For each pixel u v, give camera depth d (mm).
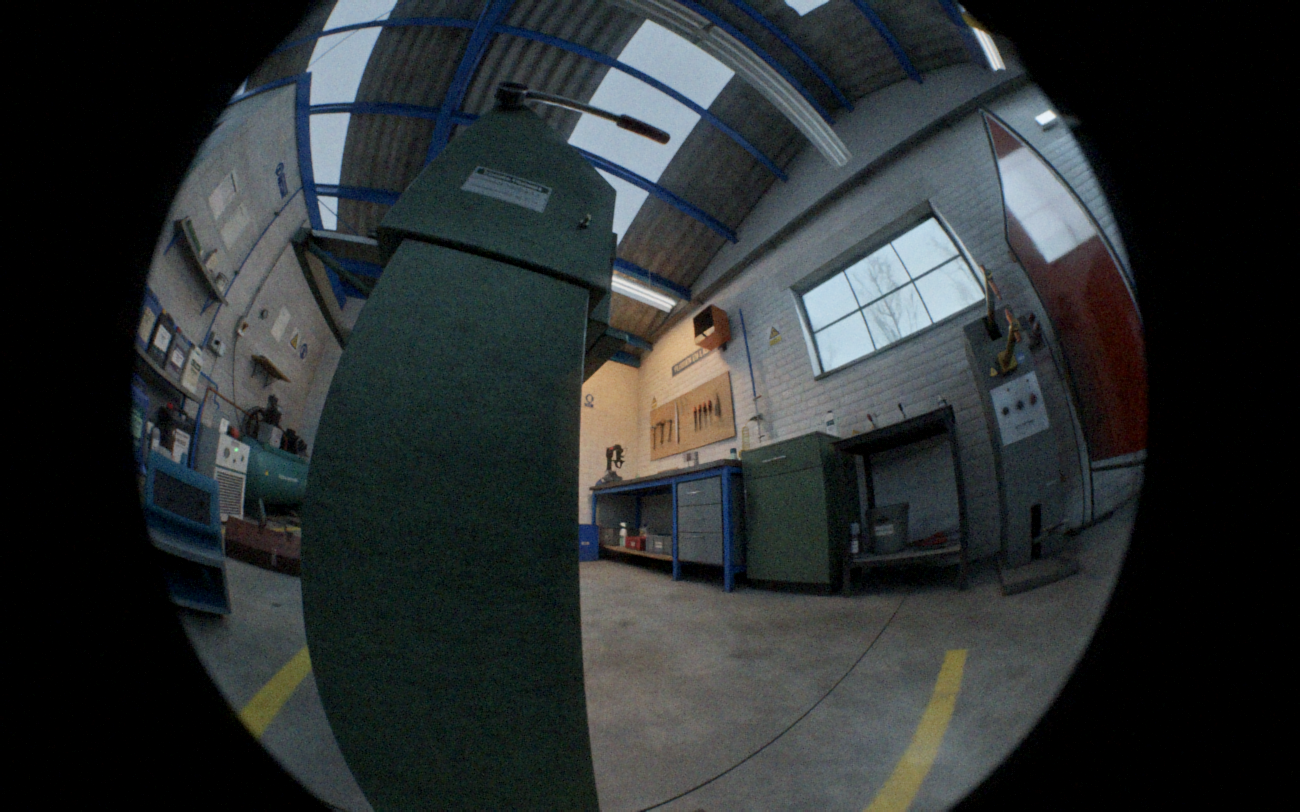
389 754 56
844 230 2051
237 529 410
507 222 235
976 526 938
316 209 1343
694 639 984
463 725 102
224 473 561
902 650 492
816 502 1469
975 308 1092
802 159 2465
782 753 276
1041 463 464
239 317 808
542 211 260
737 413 2931
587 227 286
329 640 79
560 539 189
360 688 76
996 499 861
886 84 1240
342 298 2544
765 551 1673
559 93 1847
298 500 1571
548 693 142
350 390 139
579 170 314
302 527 97
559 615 170
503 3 771
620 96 1970
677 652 869
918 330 1472
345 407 135
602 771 277
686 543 2152
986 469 966
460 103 1653
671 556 2375
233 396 870
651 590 1856
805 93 1766
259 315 1072
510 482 184
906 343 1571
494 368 201
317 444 118
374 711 72
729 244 3455
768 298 2797
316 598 86
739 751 315
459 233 206
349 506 122
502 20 1015
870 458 1709
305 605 79
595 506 3730
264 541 536
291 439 1577
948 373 1281
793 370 2436
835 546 1374
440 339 184
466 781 73
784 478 1693
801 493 1567
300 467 1653
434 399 172
